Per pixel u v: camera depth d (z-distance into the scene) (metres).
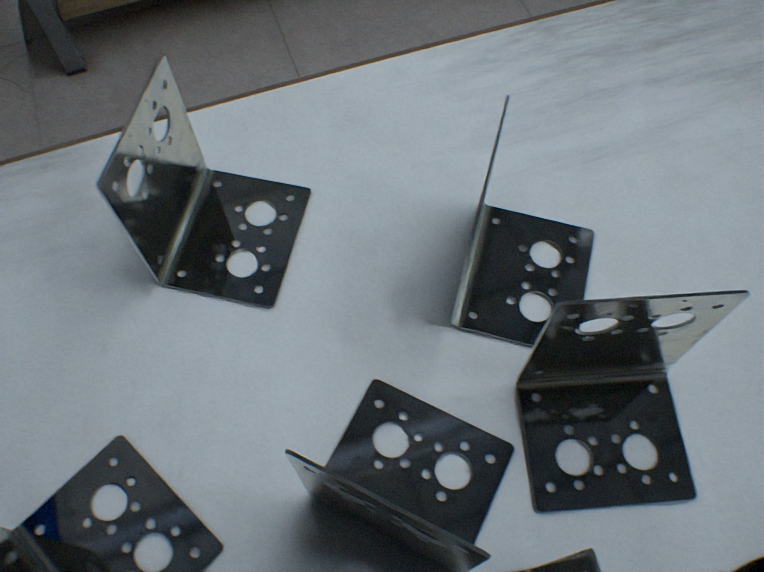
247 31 1.540
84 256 0.484
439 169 0.517
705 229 0.494
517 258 0.480
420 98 0.548
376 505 0.309
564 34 0.580
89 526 0.402
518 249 0.483
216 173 0.513
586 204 0.503
